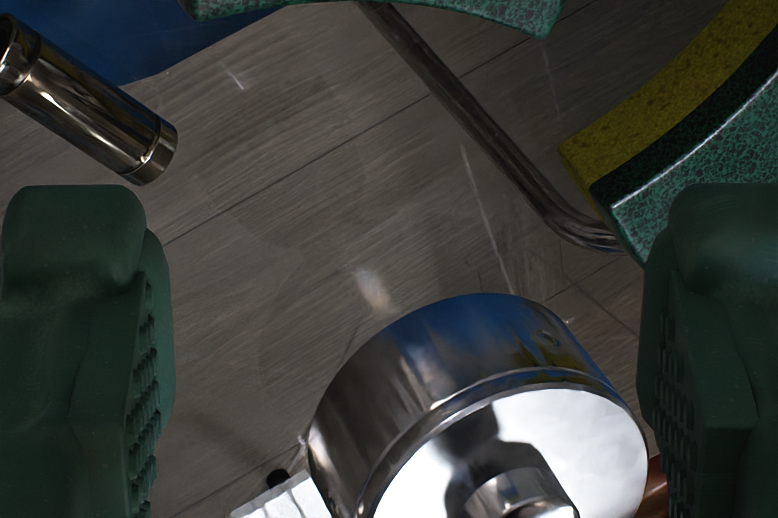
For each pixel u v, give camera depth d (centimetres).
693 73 44.9
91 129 39.0
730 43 44.6
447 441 44.3
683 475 20.1
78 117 38.7
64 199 21.4
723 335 20.3
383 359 46.2
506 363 45.0
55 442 18.9
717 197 21.4
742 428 19.0
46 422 19.0
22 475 18.4
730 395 19.4
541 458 45.8
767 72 43.4
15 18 37.8
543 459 45.8
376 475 44.7
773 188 21.5
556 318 48.2
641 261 45.1
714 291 21.0
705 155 43.9
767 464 18.7
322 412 47.1
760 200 21.3
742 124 43.8
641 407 22.8
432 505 45.3
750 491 18.8
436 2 38.9
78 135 39.0
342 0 38.1
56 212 21.2
